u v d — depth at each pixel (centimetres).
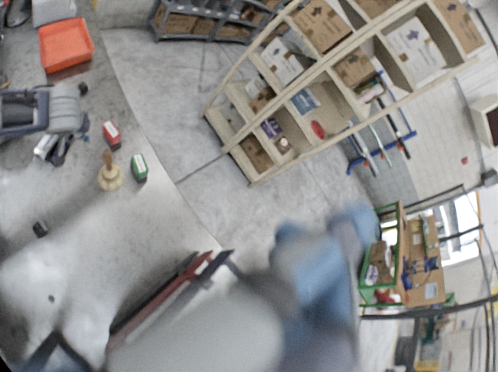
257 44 119.1
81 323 19.4
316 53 102.2
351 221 5.4
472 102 209.2
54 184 27.6
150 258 40.2
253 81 162.5
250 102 160.7
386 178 388.4
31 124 11.6
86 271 27.0
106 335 22.3
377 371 207.4
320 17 92.5
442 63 67.2
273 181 223.4
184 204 53.3
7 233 12.7
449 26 55.2
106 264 31.5
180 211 51.6
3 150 15.4
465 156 256.1
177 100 173.7
